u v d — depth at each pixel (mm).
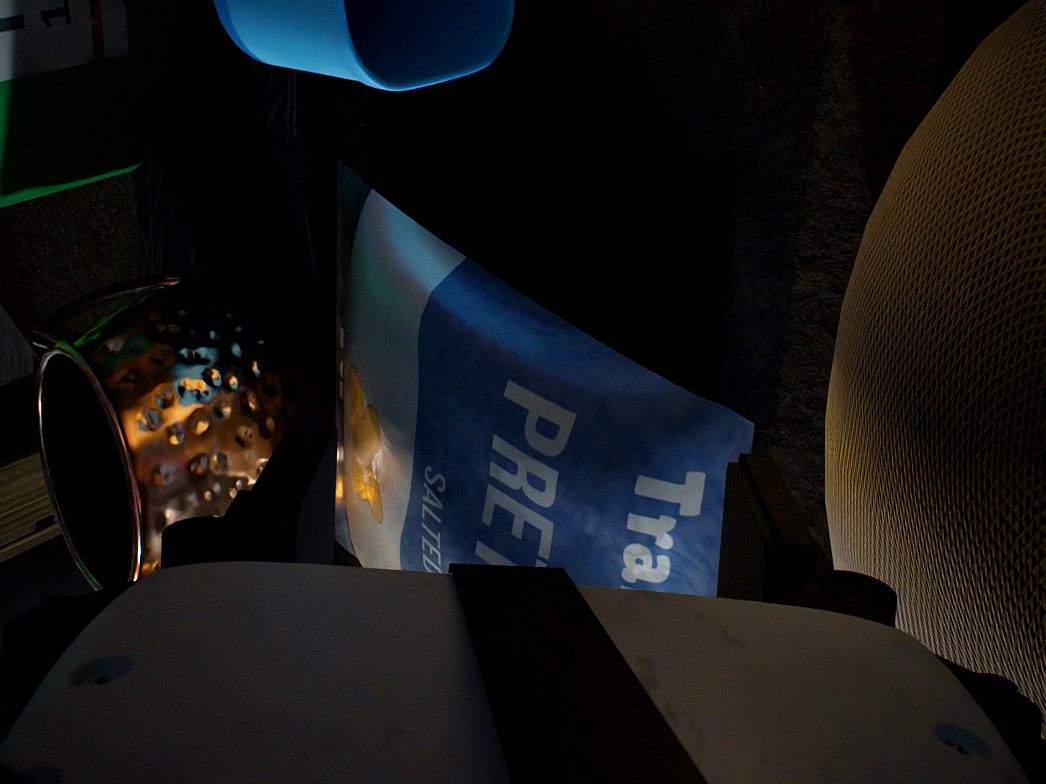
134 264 628
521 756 90
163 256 604
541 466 377
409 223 435
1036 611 200
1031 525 200
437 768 102
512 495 387
